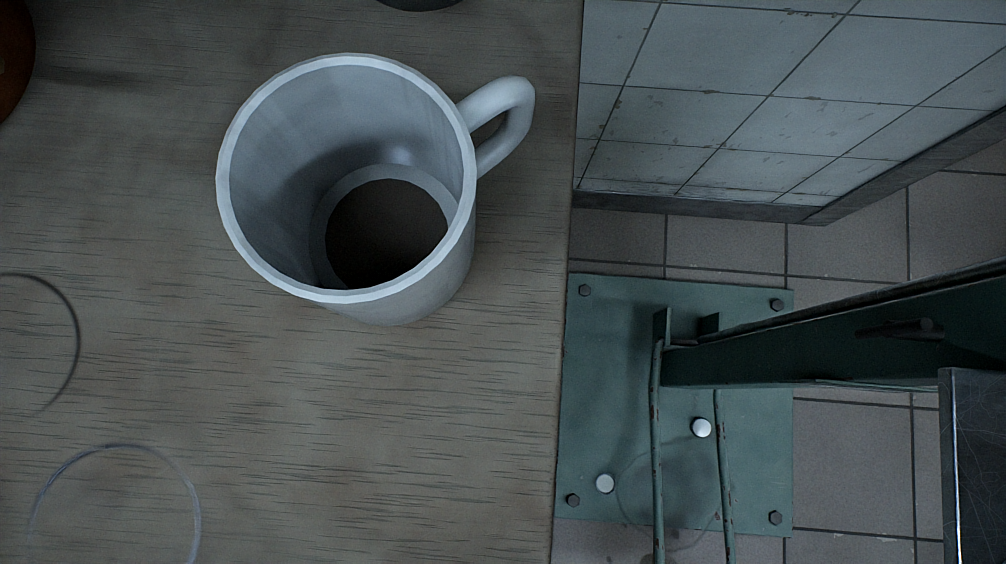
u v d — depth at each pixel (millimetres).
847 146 825
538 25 313
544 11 314
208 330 291
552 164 302
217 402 286
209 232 297
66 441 283
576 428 1093
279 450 283
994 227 1159
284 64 310
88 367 288
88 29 313
